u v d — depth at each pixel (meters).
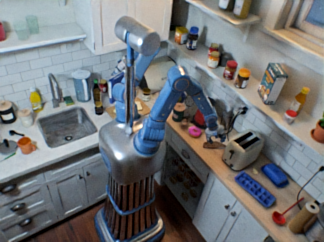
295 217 1.516
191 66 2.401
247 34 1.793
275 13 1.568
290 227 1.555
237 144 1.788
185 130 2.117
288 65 1.622
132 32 1.143
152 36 1.131
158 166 1.649
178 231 2.443
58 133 2.190
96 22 1.707
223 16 1.631
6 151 1.785
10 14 1.698
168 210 2.587
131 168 1.505
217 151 1.983
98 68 2.305
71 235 2.329
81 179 2.135
